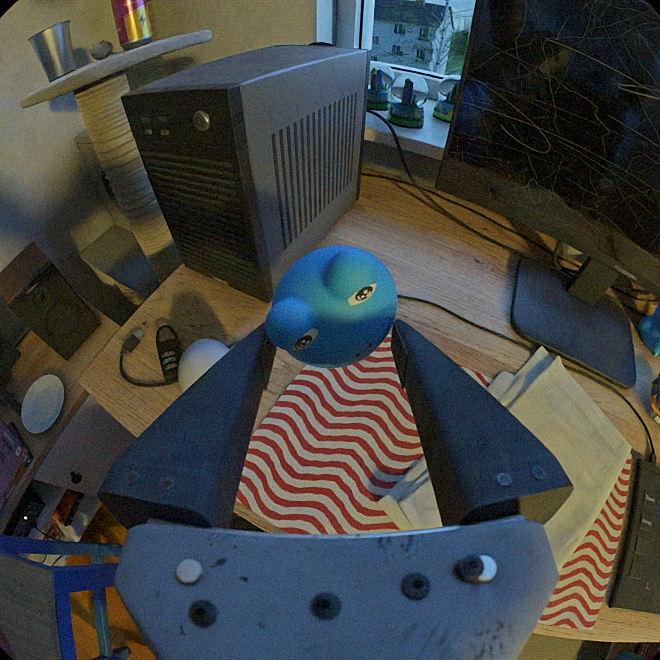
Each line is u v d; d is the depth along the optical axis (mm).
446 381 114
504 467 75
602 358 335
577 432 284
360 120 378
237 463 97
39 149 512
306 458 284
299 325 129
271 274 353
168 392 317
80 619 565
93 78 244
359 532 246
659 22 78
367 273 124
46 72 274
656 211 207
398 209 507
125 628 589
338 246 150
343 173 409
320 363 151
